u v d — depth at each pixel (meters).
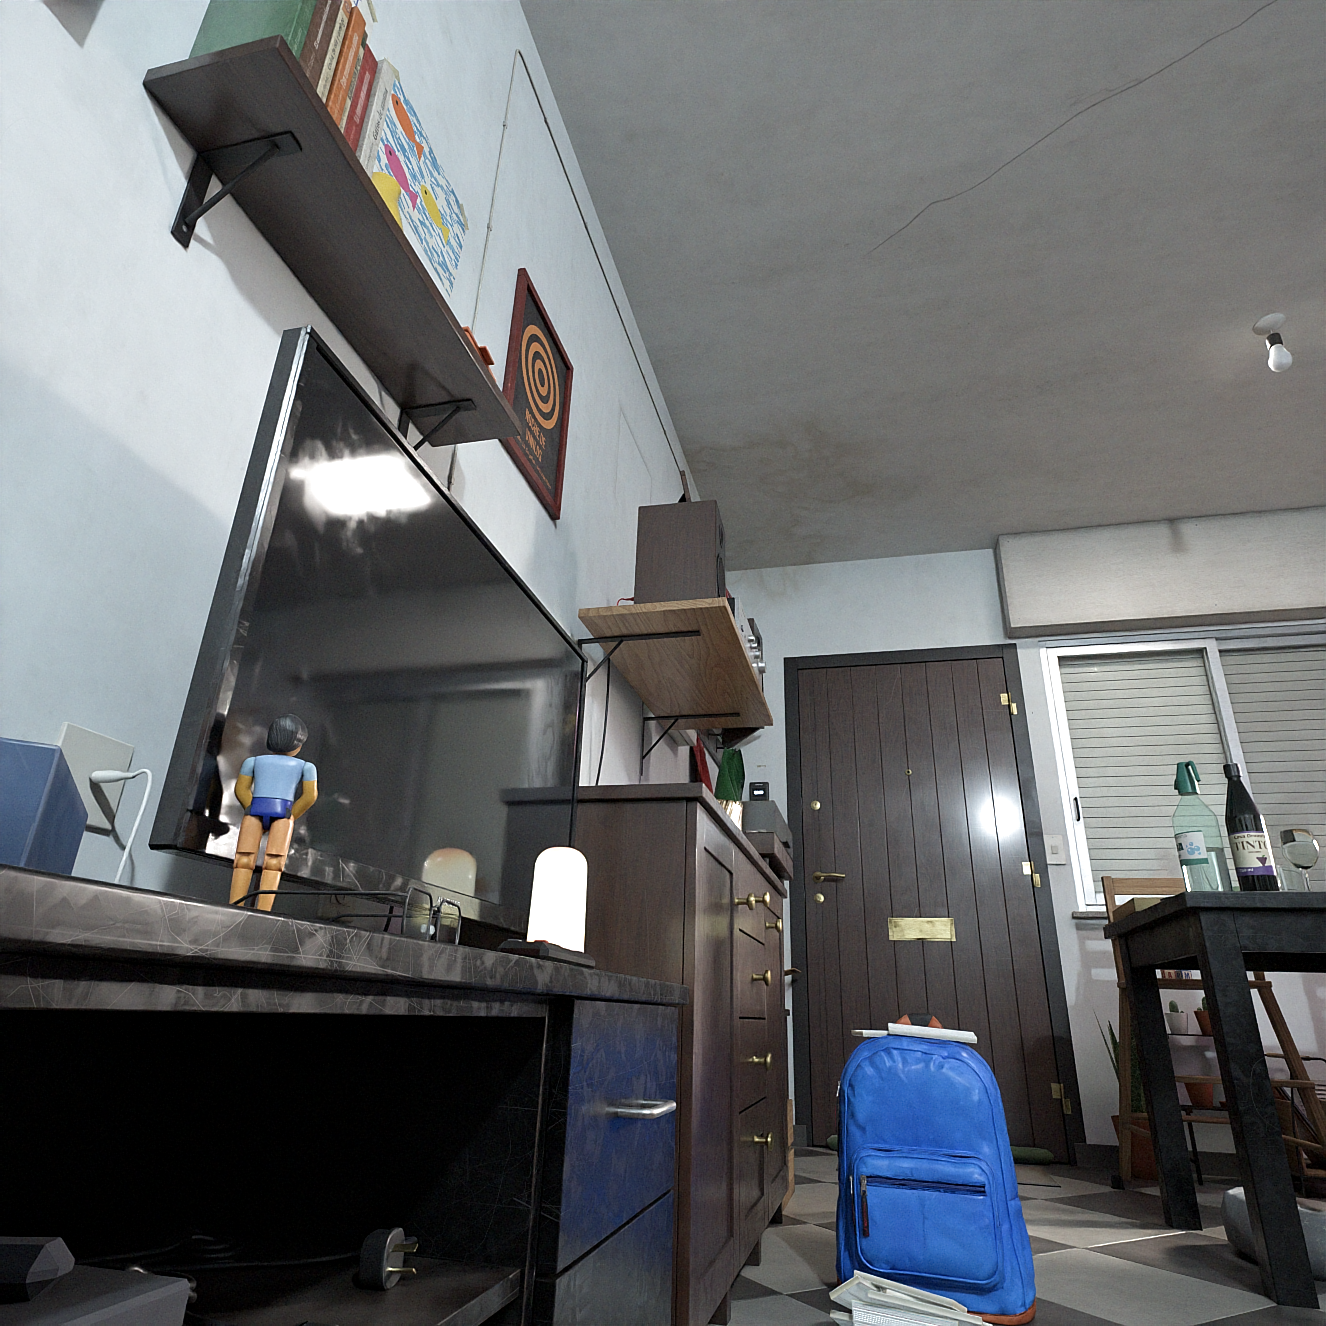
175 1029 0.816
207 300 0.941
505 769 1.032
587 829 1.363
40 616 0.726
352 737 0.732
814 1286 1.615
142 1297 0.408
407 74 1.422
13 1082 0.663
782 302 2.770
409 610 0.838
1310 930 1.820
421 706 0.848
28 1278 0.392
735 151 2.292
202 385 0.925
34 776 0.297
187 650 0.881
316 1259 0.657
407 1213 0.706
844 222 2.485
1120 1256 1.908
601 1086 0.814
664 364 3.052
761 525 4.029
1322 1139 2.403
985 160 2.292
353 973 0.428
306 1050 0.780
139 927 0.306
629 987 0.882
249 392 0.997
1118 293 2.691
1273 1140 1.696
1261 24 1.961
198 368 0.921
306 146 0.928
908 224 2.484
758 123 2.218
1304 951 1.809
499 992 0.654
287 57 0.847
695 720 2.627
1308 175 2.301
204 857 0.570
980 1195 1.478
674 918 1.276
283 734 0.585
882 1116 1.598
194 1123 0.779
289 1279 0.623
